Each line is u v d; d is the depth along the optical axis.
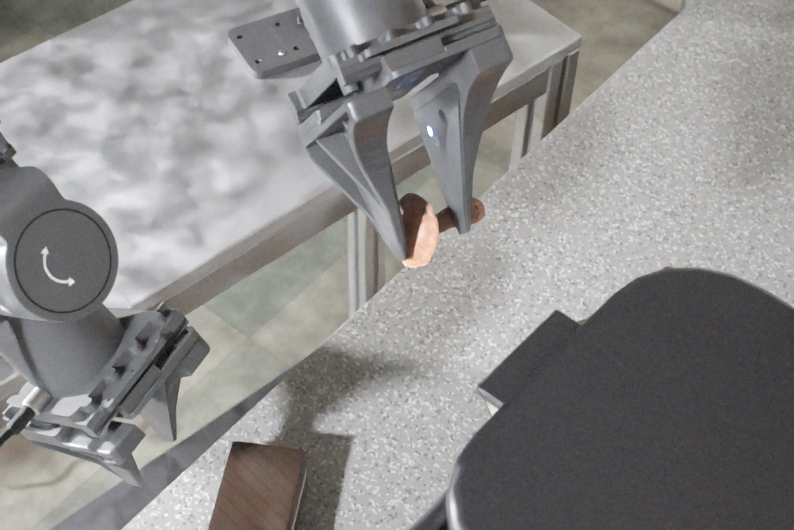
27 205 0.556
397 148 1.094
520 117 1.276
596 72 2.537
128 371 0.647
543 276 1.002
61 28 2.600
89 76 1.145
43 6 2.646
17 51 2.549
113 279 0.586
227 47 1.175
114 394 0.637
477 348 0.954
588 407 0.521
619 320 0.551
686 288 0.564
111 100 1.125
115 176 1.062
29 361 0.641
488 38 0.564
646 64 1.175
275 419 0.909
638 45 2.595
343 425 0.906
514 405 0.521
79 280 0.574
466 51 0.567
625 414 0.519
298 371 0.937
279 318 2.109
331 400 0.920
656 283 0.566
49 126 1.101
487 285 0.995
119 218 1.031
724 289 0.564
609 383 0.529
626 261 1.014
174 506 0.861
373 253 1.767
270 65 1.145
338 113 0.559
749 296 0.562
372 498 0.867
